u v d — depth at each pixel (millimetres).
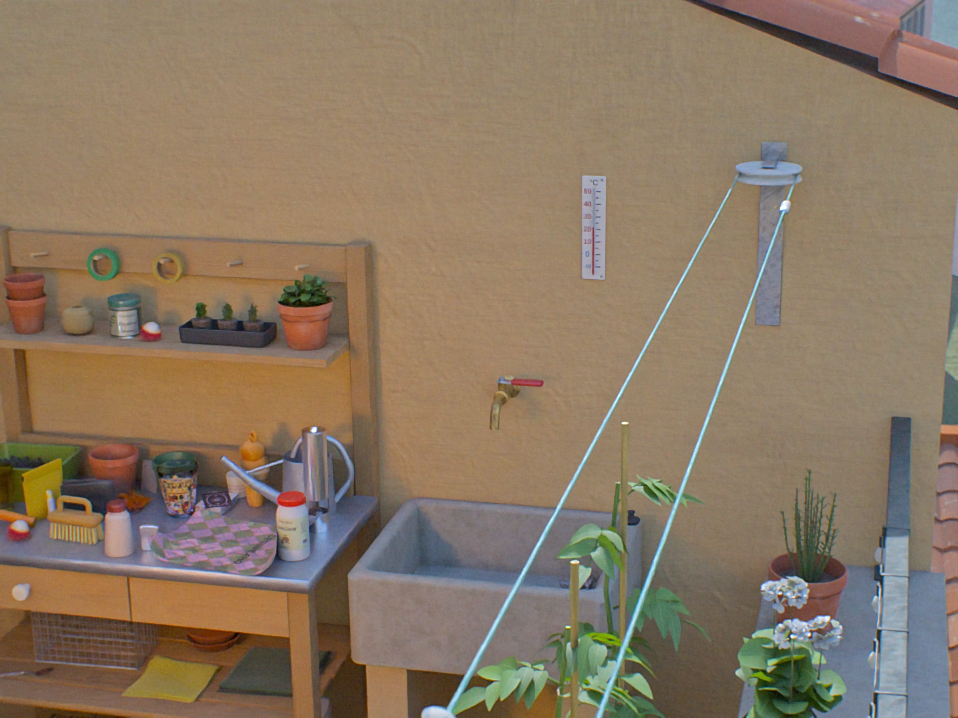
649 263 3459
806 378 3452
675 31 3308
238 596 3359
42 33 3628
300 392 3736
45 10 3611
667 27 3309
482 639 3306
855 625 3272
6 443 3814
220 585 3338
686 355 3499
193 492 3593
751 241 3395
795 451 3504
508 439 3650
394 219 3563
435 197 3527
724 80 3313
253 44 3522
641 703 2883
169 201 3674
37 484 3573
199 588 3375
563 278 3513
